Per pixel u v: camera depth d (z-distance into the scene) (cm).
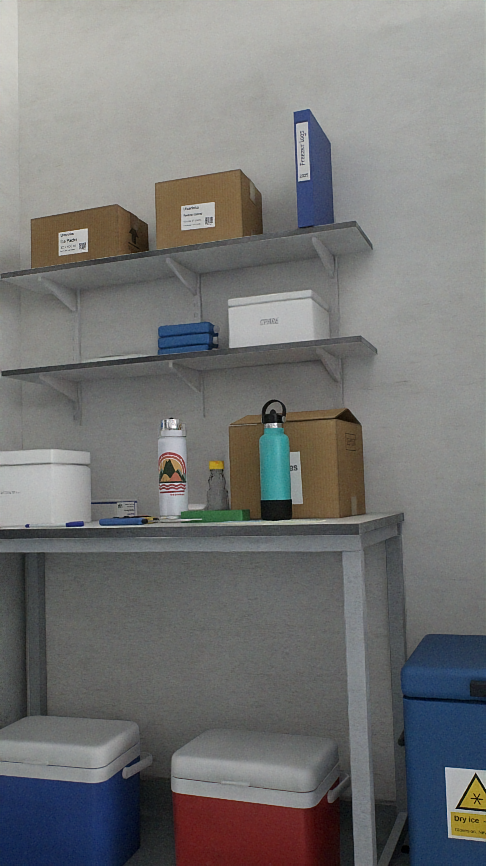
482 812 158.9
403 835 201.4
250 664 232.3
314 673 225.6
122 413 253.6
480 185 218.8
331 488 194.8
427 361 221.3
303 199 209.8
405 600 218.3
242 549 176.7
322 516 195.3
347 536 168.7
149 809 242.8
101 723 222.2
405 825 204.9
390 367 224.8
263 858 182.9
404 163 226.4
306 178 209.7
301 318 211.4
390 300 225.8
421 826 162.9
